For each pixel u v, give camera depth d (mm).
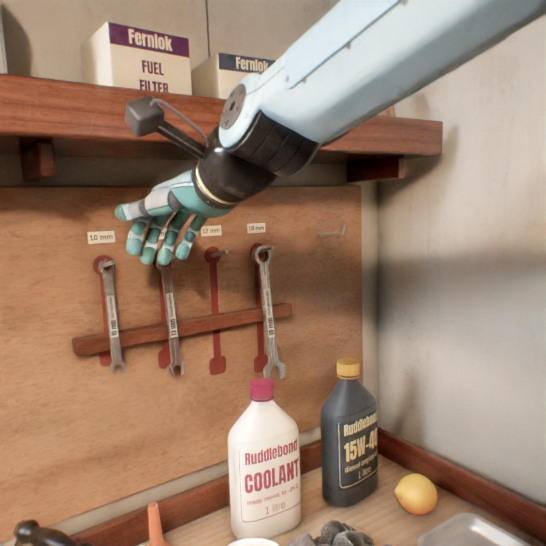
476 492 844
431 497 811
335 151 728
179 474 812
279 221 878
